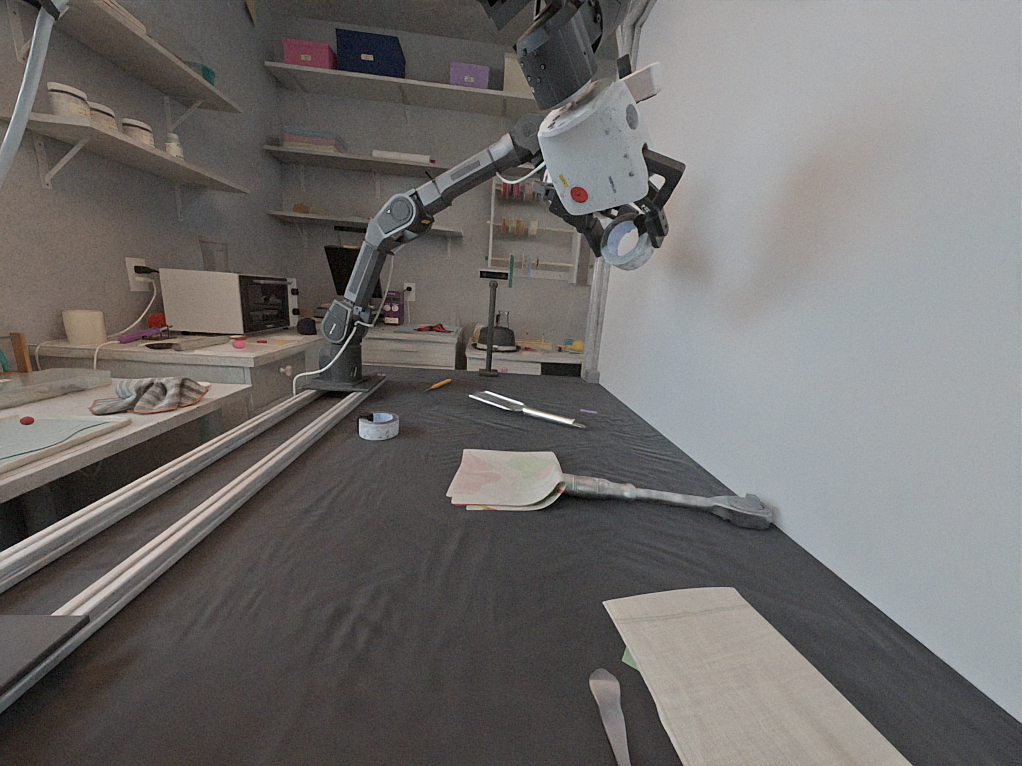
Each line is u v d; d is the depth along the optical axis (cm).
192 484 42.4
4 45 89.2
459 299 233.9
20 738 18.8
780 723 22.0
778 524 42.6
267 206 199.0
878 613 31.2
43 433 61.5
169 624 25.5
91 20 95.6
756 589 32.8
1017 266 24.5
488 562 33.7
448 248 226.0
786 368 42.8
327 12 189.6
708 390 57.2
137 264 126.0
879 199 33.5
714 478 53.9
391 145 211.2
